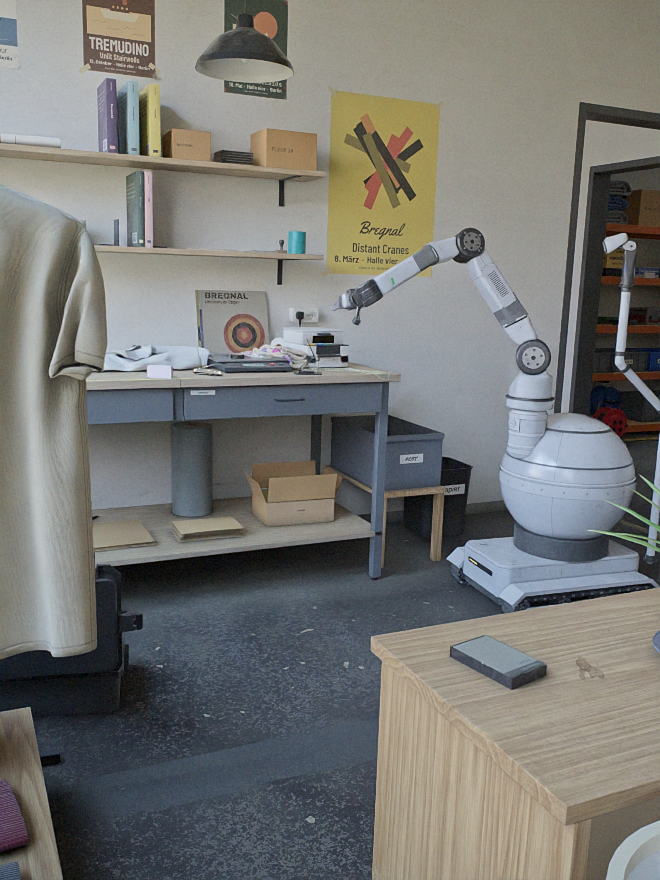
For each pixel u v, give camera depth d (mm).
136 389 2970
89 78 3411
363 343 4163
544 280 4551
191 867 1812
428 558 3875
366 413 4246
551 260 4545
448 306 4328
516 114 4280
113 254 3582
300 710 2482
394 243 4129
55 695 2392
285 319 3966
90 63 3402
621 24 4444
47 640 1272
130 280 3632
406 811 1120
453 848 1013
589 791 821
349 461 3932
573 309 6359
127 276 3624
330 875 1800
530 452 3207
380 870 1202
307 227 3925
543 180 4425
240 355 3349
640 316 7210
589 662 1102
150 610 3182
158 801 2032
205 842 1893
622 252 6988
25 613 1261
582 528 3177
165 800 2037
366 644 2943
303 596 3368
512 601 3094
